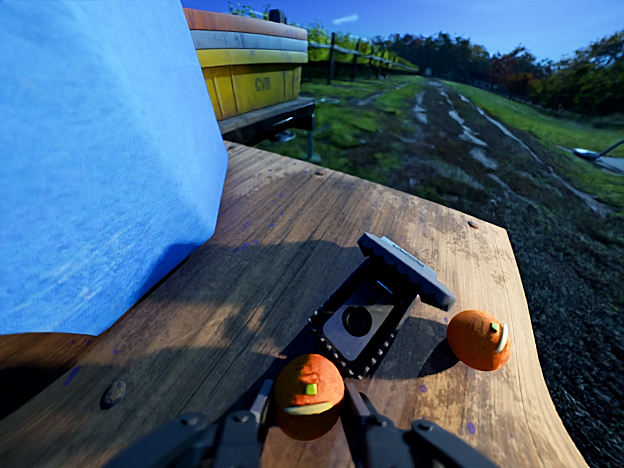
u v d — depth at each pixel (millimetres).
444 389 98
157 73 94
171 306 131
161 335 116
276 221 203
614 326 584
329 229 197
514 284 151
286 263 165
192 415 51
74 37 50
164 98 102
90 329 90
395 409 93
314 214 213
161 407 87
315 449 80
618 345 539
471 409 89
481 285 151
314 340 121
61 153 58
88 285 83
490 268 164
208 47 347
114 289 98
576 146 3272
